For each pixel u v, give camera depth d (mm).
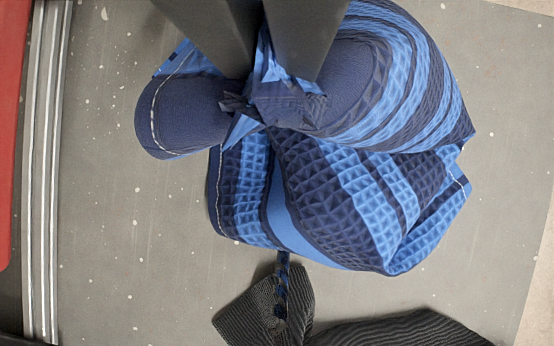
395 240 227
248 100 71
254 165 268
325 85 78
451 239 274
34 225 271
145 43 271
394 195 229
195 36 59
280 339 258
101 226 286
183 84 98
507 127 264
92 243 288
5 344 273
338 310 284
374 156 235
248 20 62
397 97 119
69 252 290
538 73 259
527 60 259
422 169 245
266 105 67
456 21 259
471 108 264
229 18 51
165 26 269
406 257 250
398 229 227
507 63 260
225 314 282
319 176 220
